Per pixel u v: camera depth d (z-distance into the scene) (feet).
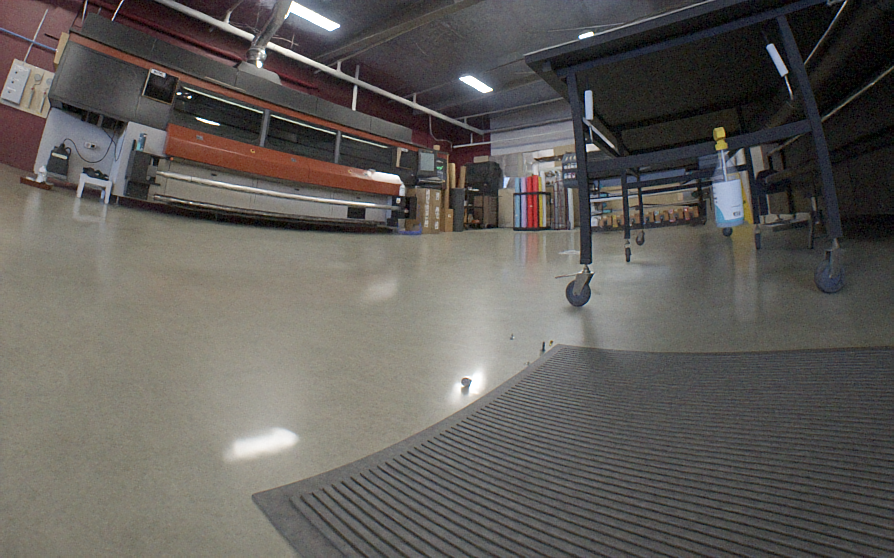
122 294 2.277
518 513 0.515
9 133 13.185
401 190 18.686
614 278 4.125
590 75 4.303
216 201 13.078
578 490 0.557
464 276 5.351
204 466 0.696
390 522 0.530
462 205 25.006
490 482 0.684
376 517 0.551
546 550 0.360
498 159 37.016
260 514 0.531
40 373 0.860
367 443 0.984
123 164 10.664
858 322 0.734
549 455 0.780
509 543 0.408
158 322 1.937
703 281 2.854
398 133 23.734
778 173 5.223
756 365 0.867
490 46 24.591
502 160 36.632
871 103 2.281
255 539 0.433
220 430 0.935
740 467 0.386
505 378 1.569
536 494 0.582
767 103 4.584
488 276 5.294
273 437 0.960
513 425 1.033
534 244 11.579
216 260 4.799
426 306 3.395
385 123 23.078
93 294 2.052
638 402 0.976
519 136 36.068
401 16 21.353
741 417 0.587
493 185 34.699
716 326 1.553
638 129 6.722
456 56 26.149
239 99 14.975
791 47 2.105
